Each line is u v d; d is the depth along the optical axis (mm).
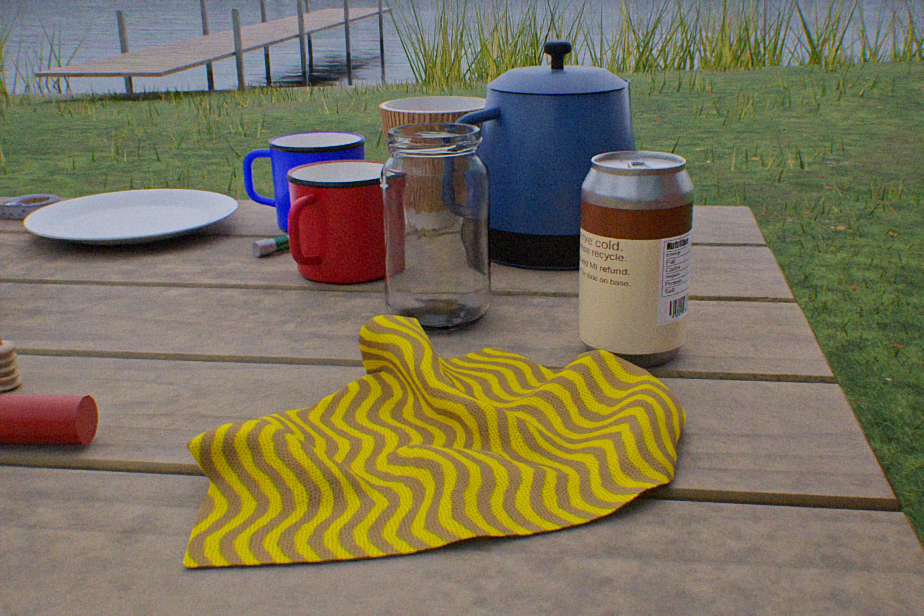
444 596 412
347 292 783
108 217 988
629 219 595
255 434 495
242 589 420
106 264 867
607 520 465
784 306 733
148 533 462
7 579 430
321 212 779
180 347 680
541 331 695
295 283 807
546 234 814
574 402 563
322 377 627
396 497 482
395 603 409
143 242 904
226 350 673
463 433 537
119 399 602
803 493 484
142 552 447
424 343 577
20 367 652
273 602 411
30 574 433
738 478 499
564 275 813
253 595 416
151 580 427
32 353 682
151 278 827
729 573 424
